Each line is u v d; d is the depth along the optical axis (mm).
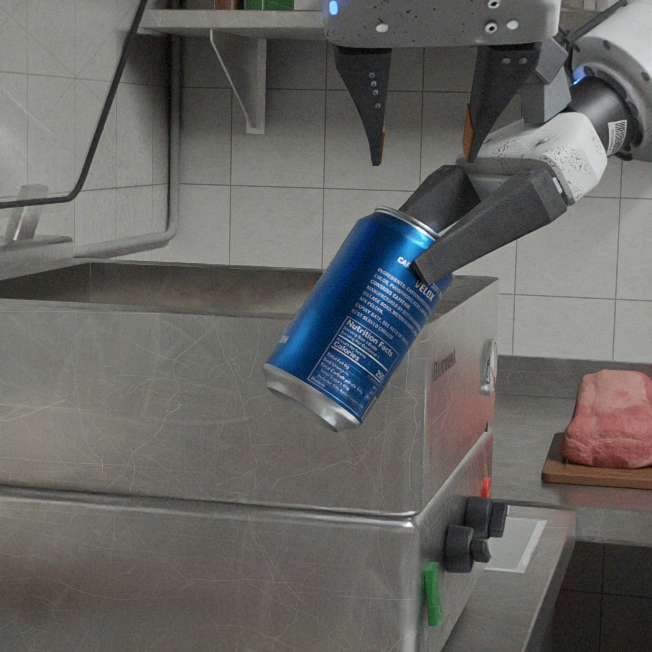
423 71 2347
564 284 2334
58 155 2039
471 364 1188
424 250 854
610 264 2314
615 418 1797
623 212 2301
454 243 853
